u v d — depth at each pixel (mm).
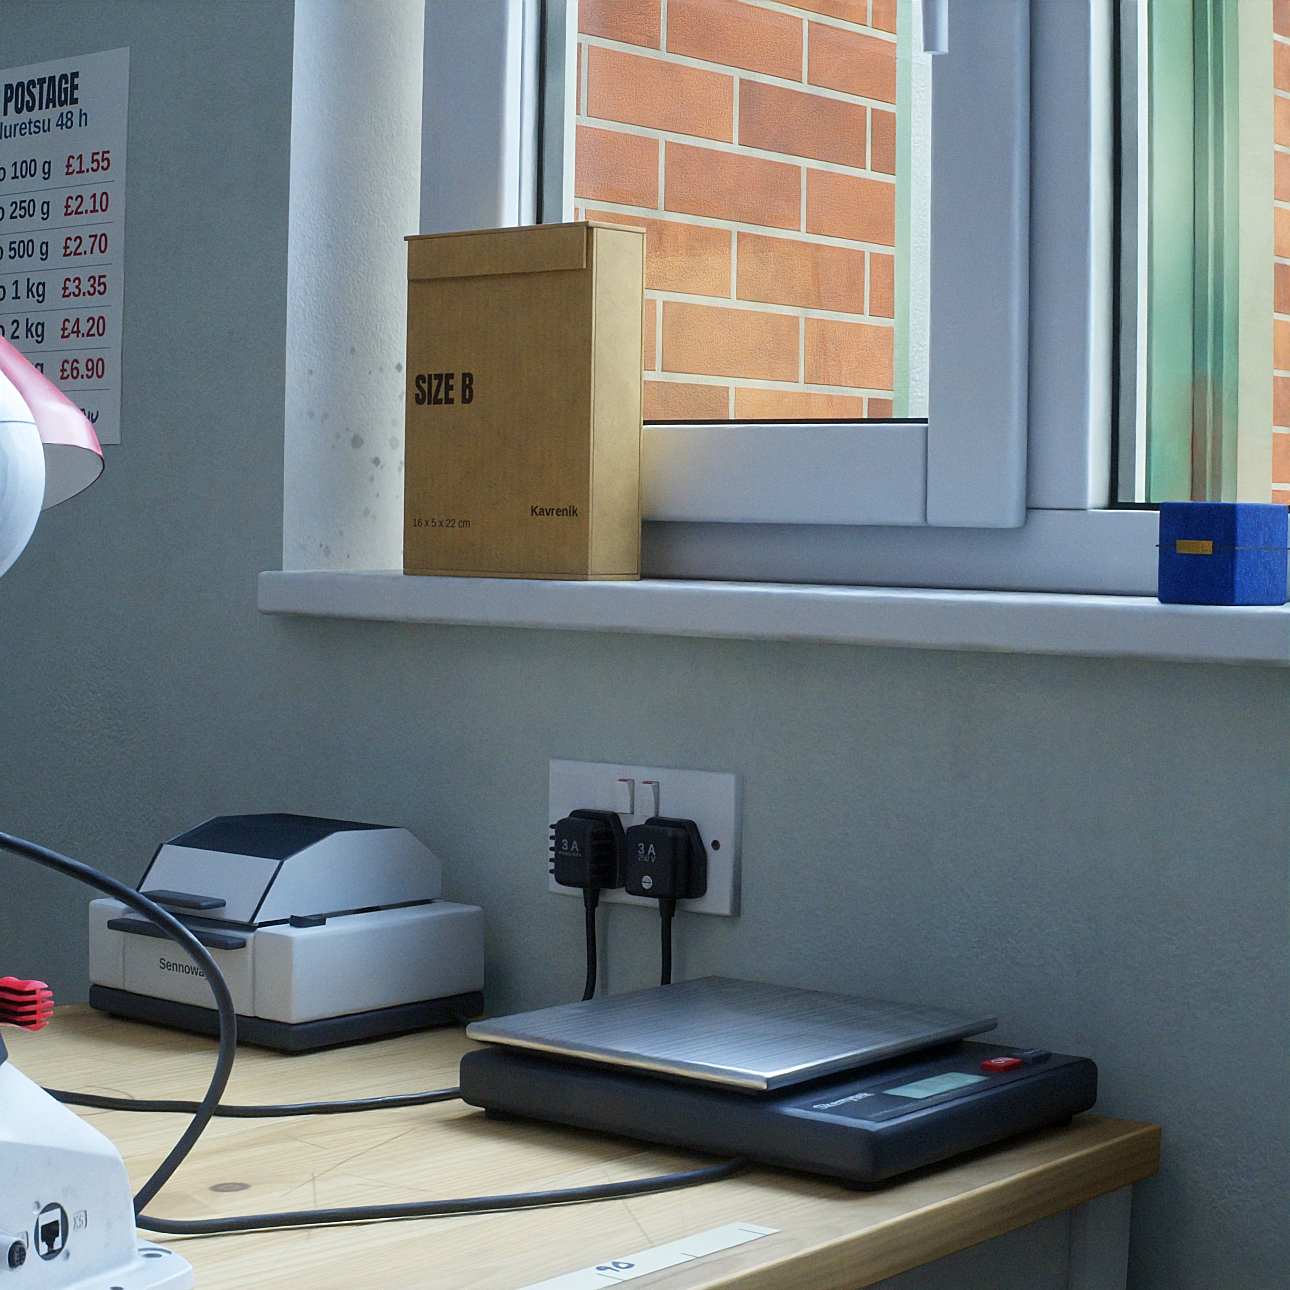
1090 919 1495
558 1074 1406
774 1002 1522
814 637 1570
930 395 1636
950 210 1622
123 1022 1692
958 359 1622
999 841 1530
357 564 1941
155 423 1964
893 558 1683
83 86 2006
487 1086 1434
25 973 2082
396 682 1819
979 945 1541
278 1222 1205
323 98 1890
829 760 1602
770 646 1626
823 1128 1300
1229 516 1421
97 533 2009
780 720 1623
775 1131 1317
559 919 1736
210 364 1925
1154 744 1467
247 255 1898
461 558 1773
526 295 1729
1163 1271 1470
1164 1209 1469
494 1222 1231
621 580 1726
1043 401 1612
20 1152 1031
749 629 1598
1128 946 1480
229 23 1905
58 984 2056
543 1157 1363
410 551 1804
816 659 1605
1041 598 1500
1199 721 1449
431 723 1800
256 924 1619
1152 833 1469
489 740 1769
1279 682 1418
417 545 1800
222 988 1071
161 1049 1611
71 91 2015
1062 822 1504
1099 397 1604
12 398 940
